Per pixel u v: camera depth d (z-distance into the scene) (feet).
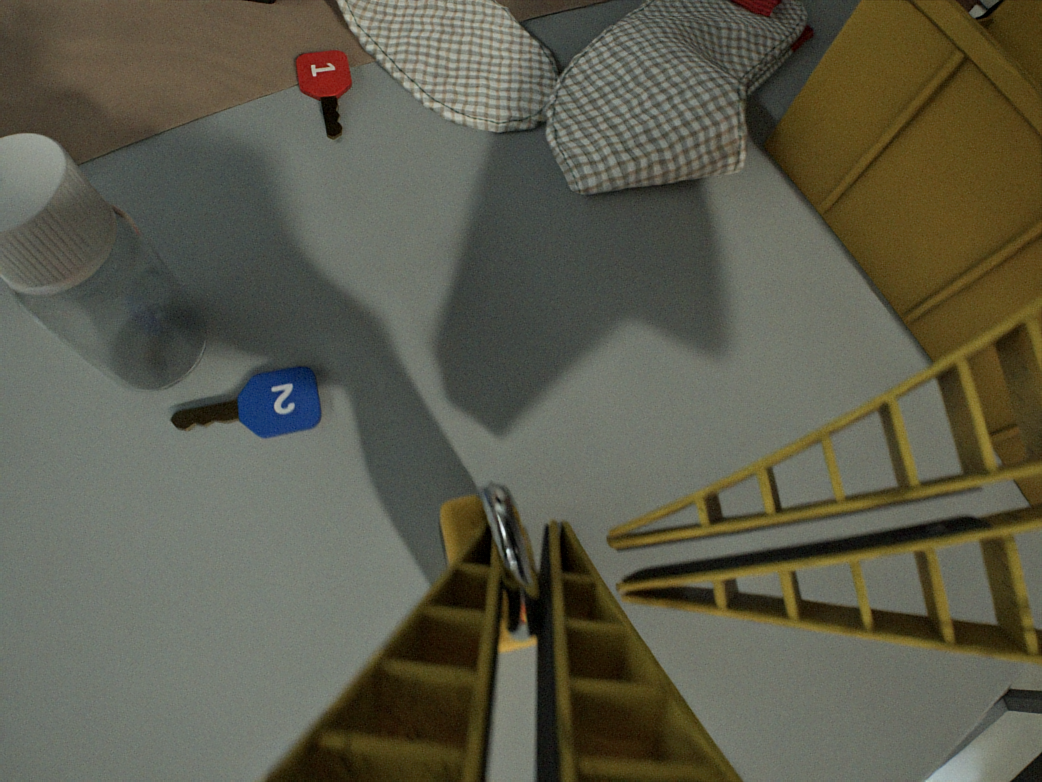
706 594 0.427
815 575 0.635
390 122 0.775
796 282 0.776
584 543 0.613
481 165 0.769
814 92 0.738
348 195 0.724
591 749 0.262
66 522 0.543
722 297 0.749
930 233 0.686
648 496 0.641
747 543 0.638
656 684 0.264
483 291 0.702
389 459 0.616
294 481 0.593
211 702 0.509
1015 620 0.313
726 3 0.945
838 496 0.359
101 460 0.570
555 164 0.787
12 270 0.384
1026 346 0.323
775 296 0.762
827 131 0.750
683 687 0.575
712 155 0.754
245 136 0.736
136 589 0.533
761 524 0.380
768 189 0.830
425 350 0.665
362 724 0.246
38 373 0.590
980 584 0.659
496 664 0.266
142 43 0.769
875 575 0.645
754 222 0.803
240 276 0.665
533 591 0.318
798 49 0.968
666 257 0.758
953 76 0.574
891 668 0.609
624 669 0.297
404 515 0.598
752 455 0.676
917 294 0.740
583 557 0.364
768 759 0.559
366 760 0.210
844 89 0.698
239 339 0.638
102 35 0.767
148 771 0.479
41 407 0.578
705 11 0.921
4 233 0.351
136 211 0.675
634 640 0.288
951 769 3.185
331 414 0.623
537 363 0.679
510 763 0.529
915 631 0.340
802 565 0.364
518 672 0.559
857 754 0.571
